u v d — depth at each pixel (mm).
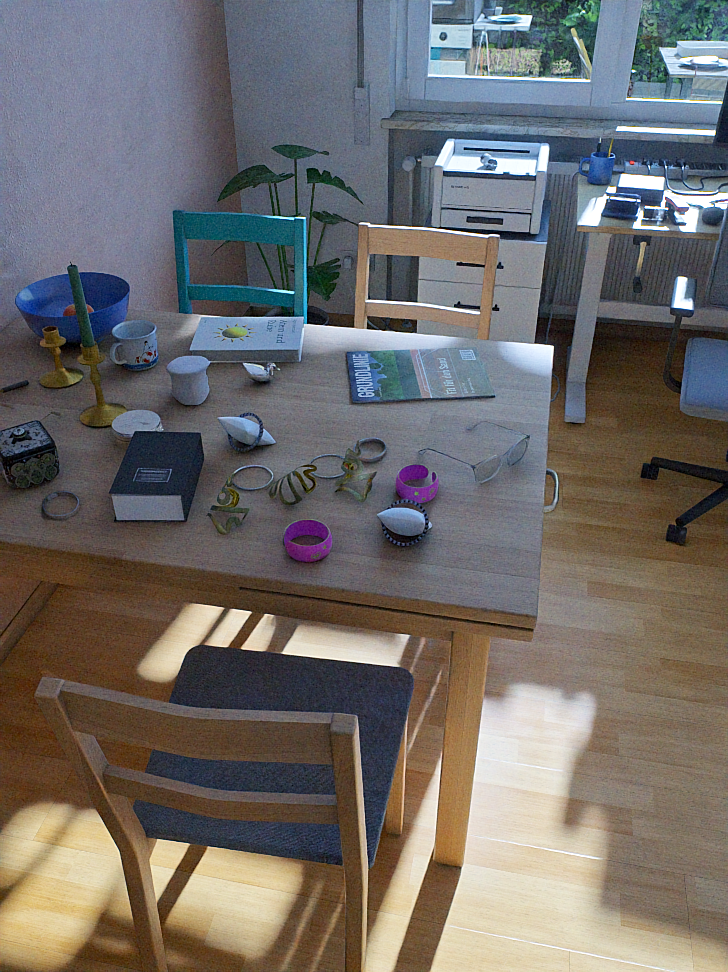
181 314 1988
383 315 2251
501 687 2044
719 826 1745
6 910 1610
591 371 3325
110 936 1570
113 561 1291
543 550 2453
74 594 2312
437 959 1535
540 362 1788
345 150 3226
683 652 2132
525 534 1326
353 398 1659
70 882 1654
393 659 2117
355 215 3364
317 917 1597
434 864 1681
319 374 1749
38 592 2243
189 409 1638
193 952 1546
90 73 2212
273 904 1617
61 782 1836
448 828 1601
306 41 3034
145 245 2639
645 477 2720
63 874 1667
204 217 2239
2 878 1661
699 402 2233
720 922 1586
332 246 3459
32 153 2004
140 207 2576
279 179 3027
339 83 3093
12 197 1949
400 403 1653
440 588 1228
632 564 2403
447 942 1559
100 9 2223
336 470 1469
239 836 1241
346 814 1020
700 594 2302
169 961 1534
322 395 1679
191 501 1392
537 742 1915
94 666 2103
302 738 916
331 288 2892
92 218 2308
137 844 1218
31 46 1952
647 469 2707
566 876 1660
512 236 2831
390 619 1243
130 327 1779
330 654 2132
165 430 1577
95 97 2250
